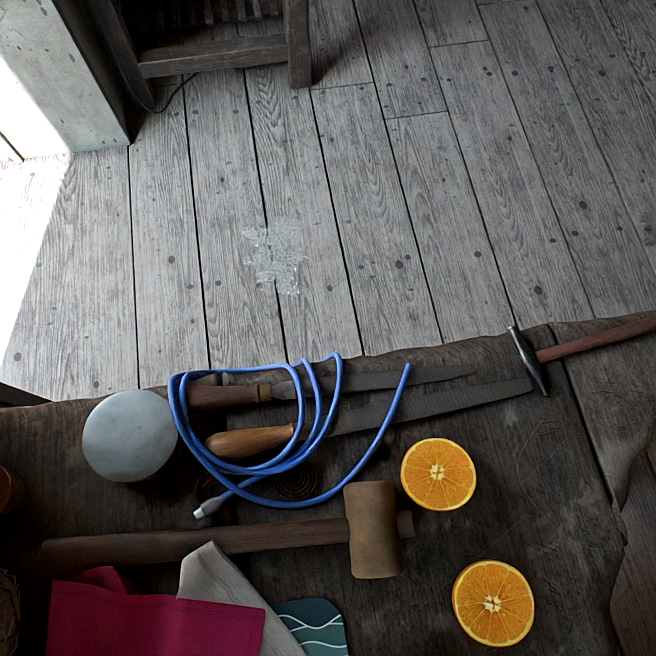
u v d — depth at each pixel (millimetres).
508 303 1466
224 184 1613
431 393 572
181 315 1462
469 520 526
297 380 557
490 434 556
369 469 544
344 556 516
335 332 1440
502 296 1473
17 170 1636
